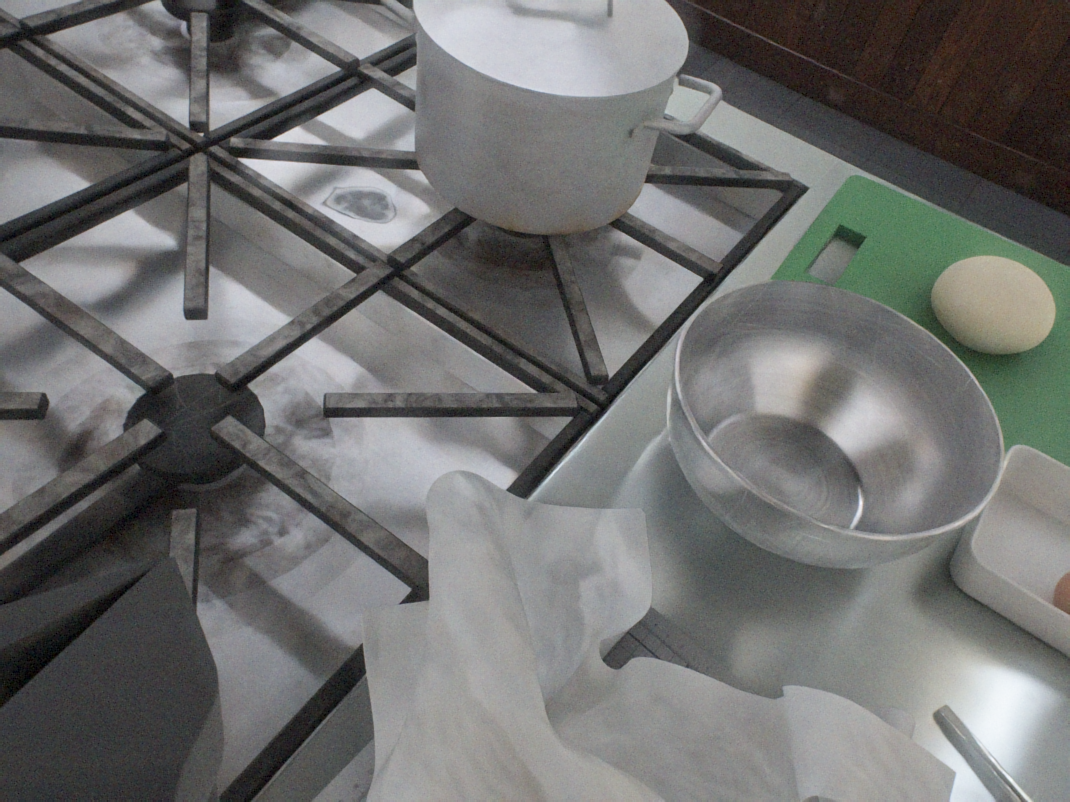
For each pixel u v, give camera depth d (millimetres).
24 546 579
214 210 795
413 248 722
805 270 788
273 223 751
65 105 837
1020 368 745
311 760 470
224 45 981
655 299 830
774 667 546
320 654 561
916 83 2621
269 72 963
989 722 547
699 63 2852
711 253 888
